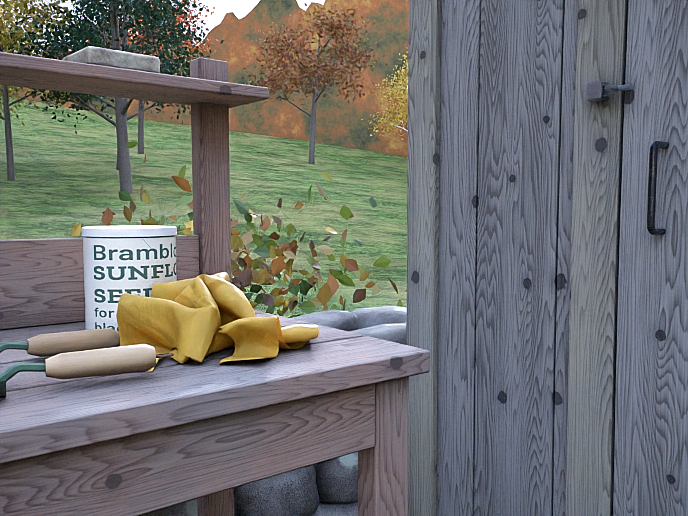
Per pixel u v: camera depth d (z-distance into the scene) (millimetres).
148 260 959
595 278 1219
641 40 1132
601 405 1222
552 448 1332
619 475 1200
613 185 1184
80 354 716
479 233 1448
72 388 717
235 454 749
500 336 1417
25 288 1073
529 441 1372
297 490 1582
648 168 1132
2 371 793
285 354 877
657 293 1130
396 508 907
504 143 1385
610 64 1179
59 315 1107
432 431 1565
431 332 1551
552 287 1311
